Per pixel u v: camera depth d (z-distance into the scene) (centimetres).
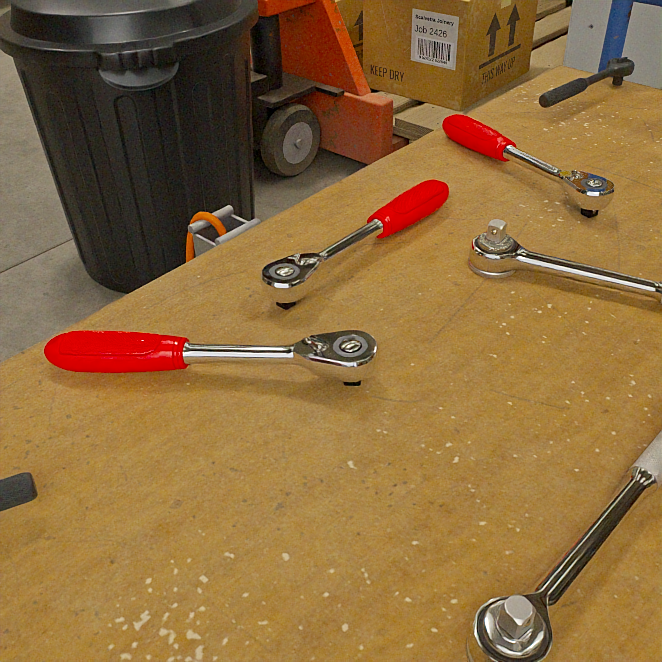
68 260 163.4
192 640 39.3
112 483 47.9
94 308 149.0
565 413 51.6
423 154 84.4
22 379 56.1
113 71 118.2
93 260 149.5
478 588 41.2
